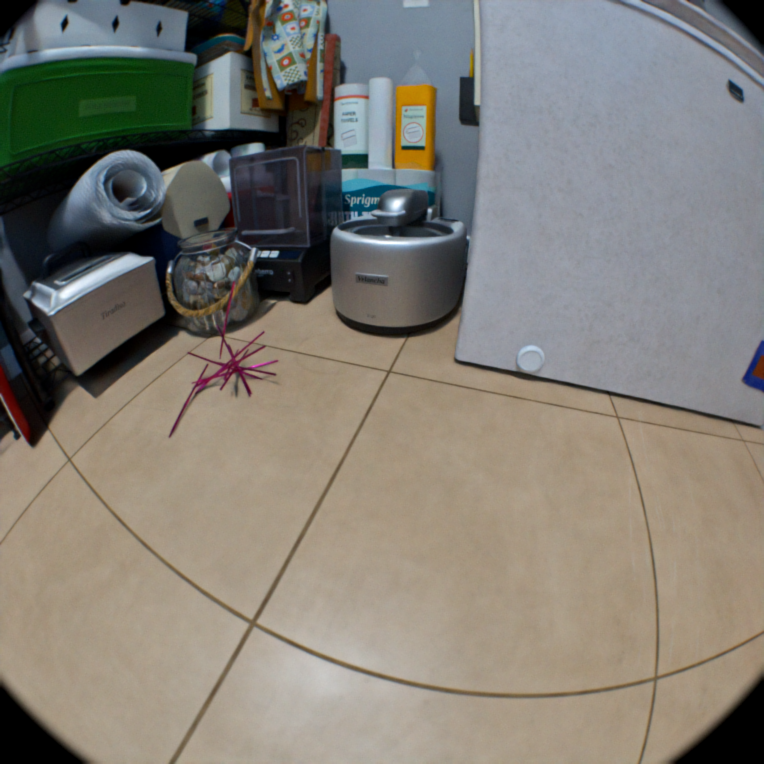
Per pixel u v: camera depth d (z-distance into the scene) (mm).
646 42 110
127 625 133
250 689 121
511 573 212
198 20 407
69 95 191
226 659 139
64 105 196
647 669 88
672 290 284
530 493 282
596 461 307
